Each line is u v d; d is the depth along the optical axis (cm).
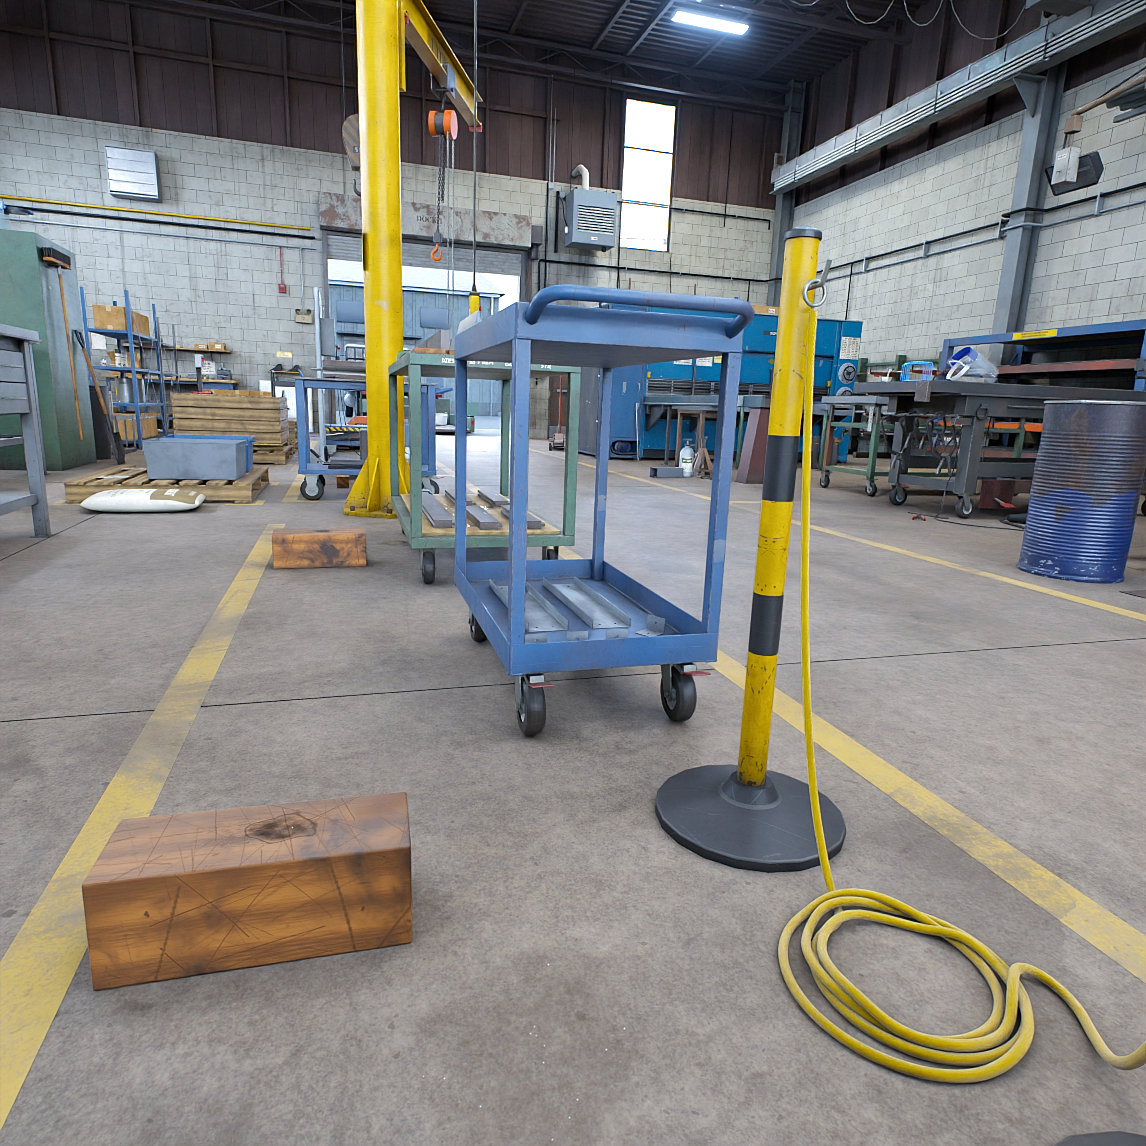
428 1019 84.9
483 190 1430.0
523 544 144.0
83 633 213.6
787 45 1392.7
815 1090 78.0
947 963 96.8
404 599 262.7
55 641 206.0
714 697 183.3
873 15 1277.7
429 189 1402.6
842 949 98.5
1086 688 199.9
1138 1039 86.3
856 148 1270.7
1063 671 213.0
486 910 103.3
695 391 1048.8
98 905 85.1
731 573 325.6
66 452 632.6
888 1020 84.2
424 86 1365.5
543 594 212.3
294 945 92.3
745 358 1049.6
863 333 1384.0
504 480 404.4
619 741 157.1
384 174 416.7
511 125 1432.6
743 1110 75.4
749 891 109.6
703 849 117.2
